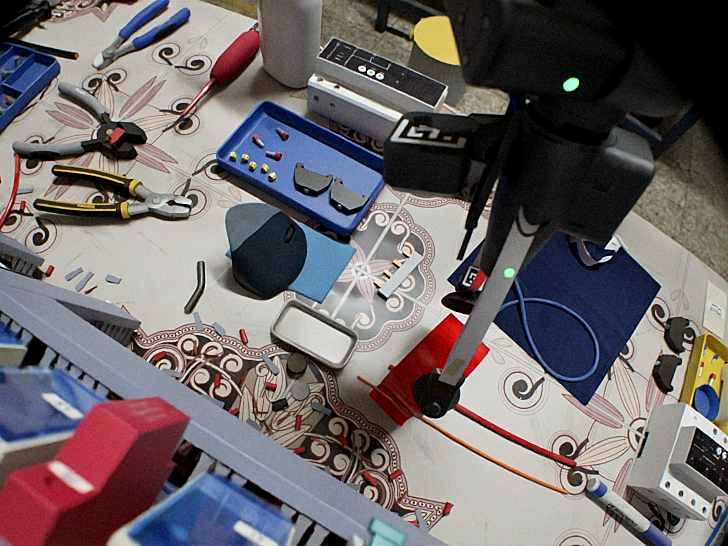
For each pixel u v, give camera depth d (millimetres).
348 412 424
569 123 165
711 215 1445
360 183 490
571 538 400
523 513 405
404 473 411
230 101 519
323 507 195
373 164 494
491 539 398
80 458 112
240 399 422
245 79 530
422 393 321
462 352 262
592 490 401
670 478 371
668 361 446
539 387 440
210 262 459
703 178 1496
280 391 426
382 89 454
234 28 556
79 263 452
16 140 493
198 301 447
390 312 454
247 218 407
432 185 210
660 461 385
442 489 408
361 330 447
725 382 437
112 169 485
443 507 404
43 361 211
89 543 123
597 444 427
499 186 215
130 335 411
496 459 418
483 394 435
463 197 497
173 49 541
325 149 500
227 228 395
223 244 465
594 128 163
